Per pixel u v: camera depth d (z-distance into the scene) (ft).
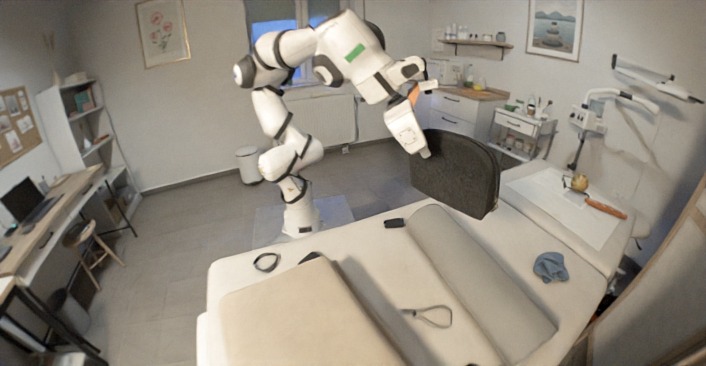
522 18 5.024
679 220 1.095
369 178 7.954
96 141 5.160
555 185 2.958
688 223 0.955
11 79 1.966
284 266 2.067
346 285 1.607
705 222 0.715
